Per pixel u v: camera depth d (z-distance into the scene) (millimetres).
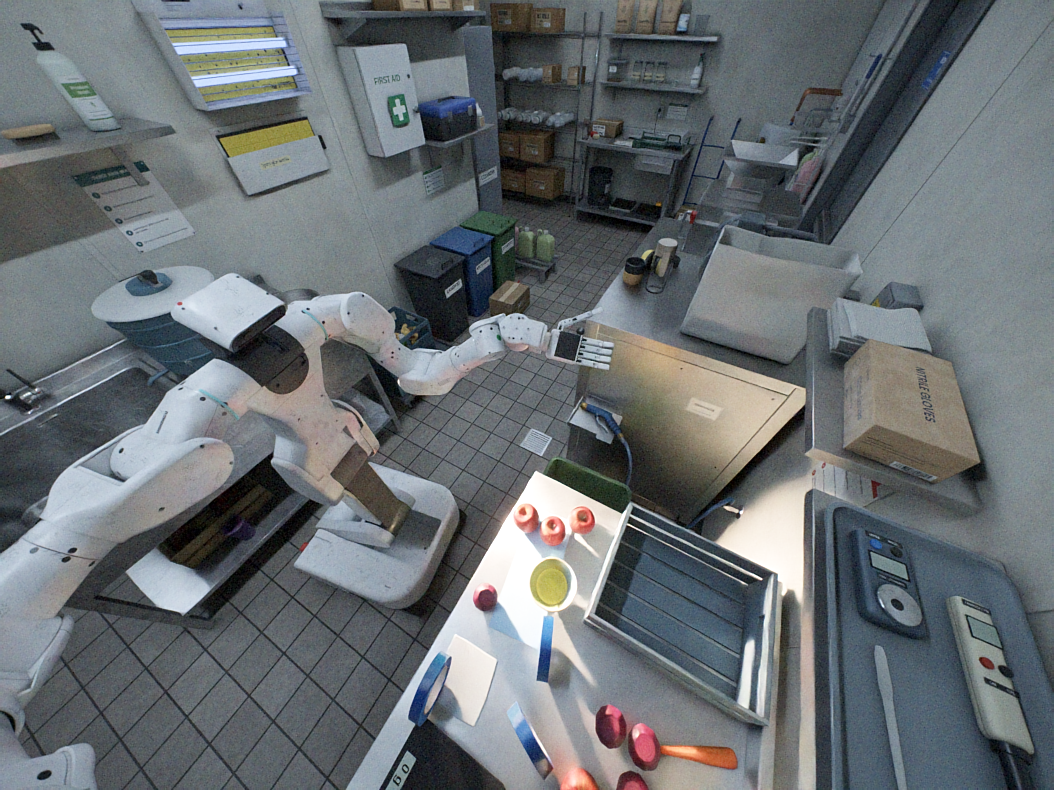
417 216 2562
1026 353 524
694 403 1252
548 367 2692
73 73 1026
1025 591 411
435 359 1023
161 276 1232
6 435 1195
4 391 1184
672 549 937
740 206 1360
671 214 4396
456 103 2229
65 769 284
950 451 476
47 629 430
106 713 1370
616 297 1321
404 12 1732
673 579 888
